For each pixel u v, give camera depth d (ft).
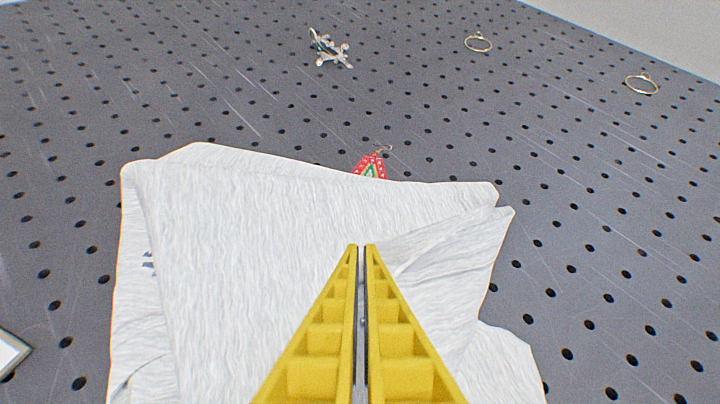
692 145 0.988
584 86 1.153
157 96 0.999
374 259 0.462
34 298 0.618
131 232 0.665
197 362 0.507
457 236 0.537
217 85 1.048
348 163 0.871
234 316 0.563
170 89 1.023
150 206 0.610
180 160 0.788
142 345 0.539
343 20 1.362
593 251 0.744
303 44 1.229
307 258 0.624
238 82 1.064
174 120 0.938
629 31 2.760
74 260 0.668
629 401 0.565
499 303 0.659
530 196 0.833
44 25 1.216
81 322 0.597
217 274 0.594
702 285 0.706
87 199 0.759
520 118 1.025
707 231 0.795
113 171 0.813
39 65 1.064
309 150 0.893
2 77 1.017
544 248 0.742
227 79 1.070
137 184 0.633
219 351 0.524
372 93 1.065
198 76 1.072
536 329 0.631
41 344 0.572
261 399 0.214
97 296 0.626
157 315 0.576
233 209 0.647
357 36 1.286
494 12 1.484
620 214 0.813
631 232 0.781
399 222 0.695
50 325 0.591
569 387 0.573
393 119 0.990
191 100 0.996
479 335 0.574
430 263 0.543
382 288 0.382
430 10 1.462
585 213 0.809
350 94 1.055
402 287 0.541
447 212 0.722
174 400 0.512
